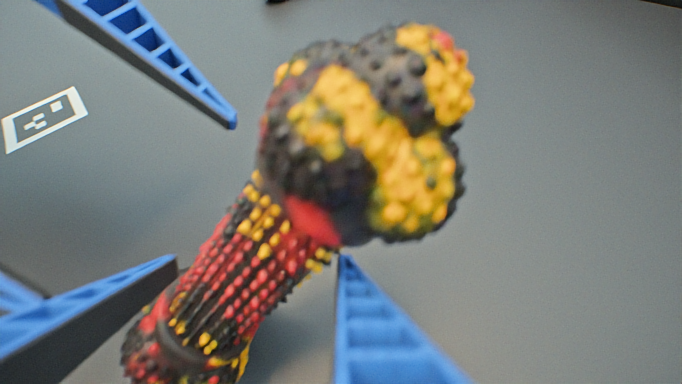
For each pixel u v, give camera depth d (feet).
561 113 0.844
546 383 0.492
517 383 0.496
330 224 0.238
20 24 1.853
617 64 0.938
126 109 1.135
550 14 1.159
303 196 0.212
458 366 0.521
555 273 0.592
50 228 0.827
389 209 0.214
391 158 0.204
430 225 0.226
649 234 0.614
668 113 0.796
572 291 0.569
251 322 0.368
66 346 0.239
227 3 1.636
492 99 0.914
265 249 0.282
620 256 0.595
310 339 0.576
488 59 1.037
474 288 0.594
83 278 0.719
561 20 1.125
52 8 0.428
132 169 0.929
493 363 0.517
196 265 0.391
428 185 0.209
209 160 0.910
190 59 1.308
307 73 0.204
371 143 0.189
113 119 1.106
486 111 0.886
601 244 0.614
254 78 1.152
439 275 0.618
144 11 0.427
